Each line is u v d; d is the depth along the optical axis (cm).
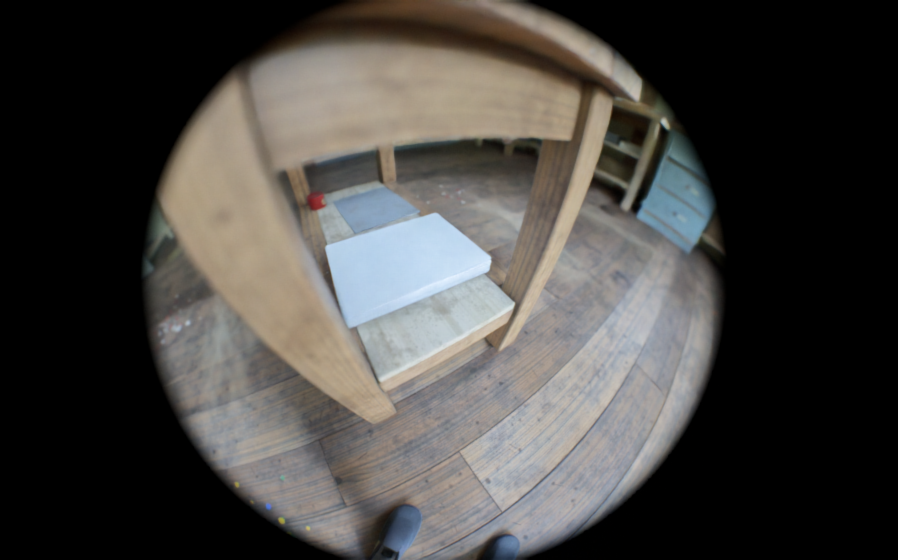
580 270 89.4
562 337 65.5
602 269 90.3
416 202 82.0
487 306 46.2
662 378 49.8
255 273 12.2
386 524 29.4
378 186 95.1
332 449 42.2
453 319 43.8
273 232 11.4
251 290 12.6
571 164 24.9
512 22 7.3
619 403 47.5
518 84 14.8
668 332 62.6
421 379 56.9
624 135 150.4
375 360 37.2
